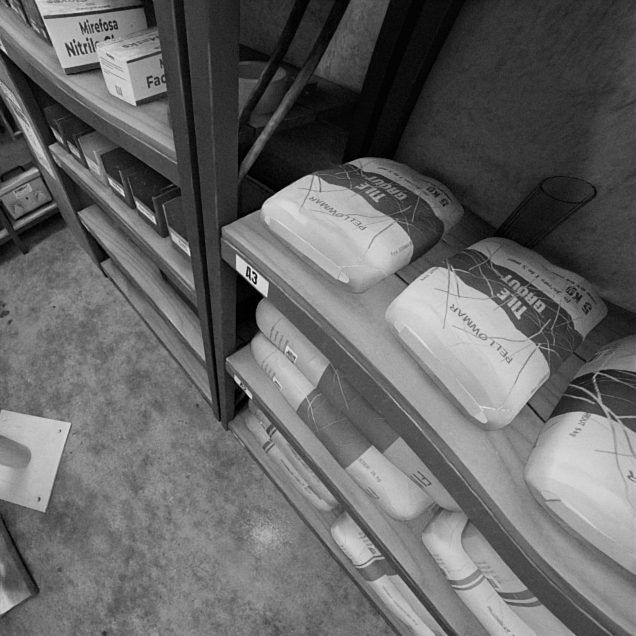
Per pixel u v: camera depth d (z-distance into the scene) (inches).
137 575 47.53
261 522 50.49
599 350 12.92
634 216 13.80
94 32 20.63
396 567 25.50
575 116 13.58
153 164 18.52
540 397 13.11
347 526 40.58
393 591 36.63
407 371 13.71
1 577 44.00
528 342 11.12
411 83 16.01
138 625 44.52
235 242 17.19
